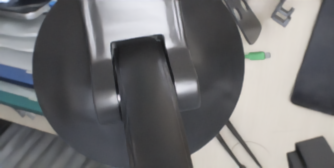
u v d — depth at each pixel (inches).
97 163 30.57
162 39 4.98
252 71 20.26
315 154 2.54
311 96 19.36
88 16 4.60
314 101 19.46
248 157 23.95
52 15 5.07
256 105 21.43
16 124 34.15
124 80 4.24
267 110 21.35
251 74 20.39
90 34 4.60
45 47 5.13
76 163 30.43
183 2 5.08
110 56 4.60
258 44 19.23
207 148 24.80
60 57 5.06
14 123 34.14
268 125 21.93
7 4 17.64
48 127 29.92
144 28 4.63
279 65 19.47
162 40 4.98
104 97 4.29
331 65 18.01
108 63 4.57
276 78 19.97
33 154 31.21
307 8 17.24
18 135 32.95
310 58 18.21
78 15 4.97
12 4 17.62
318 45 17.69
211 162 25.42
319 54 17.93
